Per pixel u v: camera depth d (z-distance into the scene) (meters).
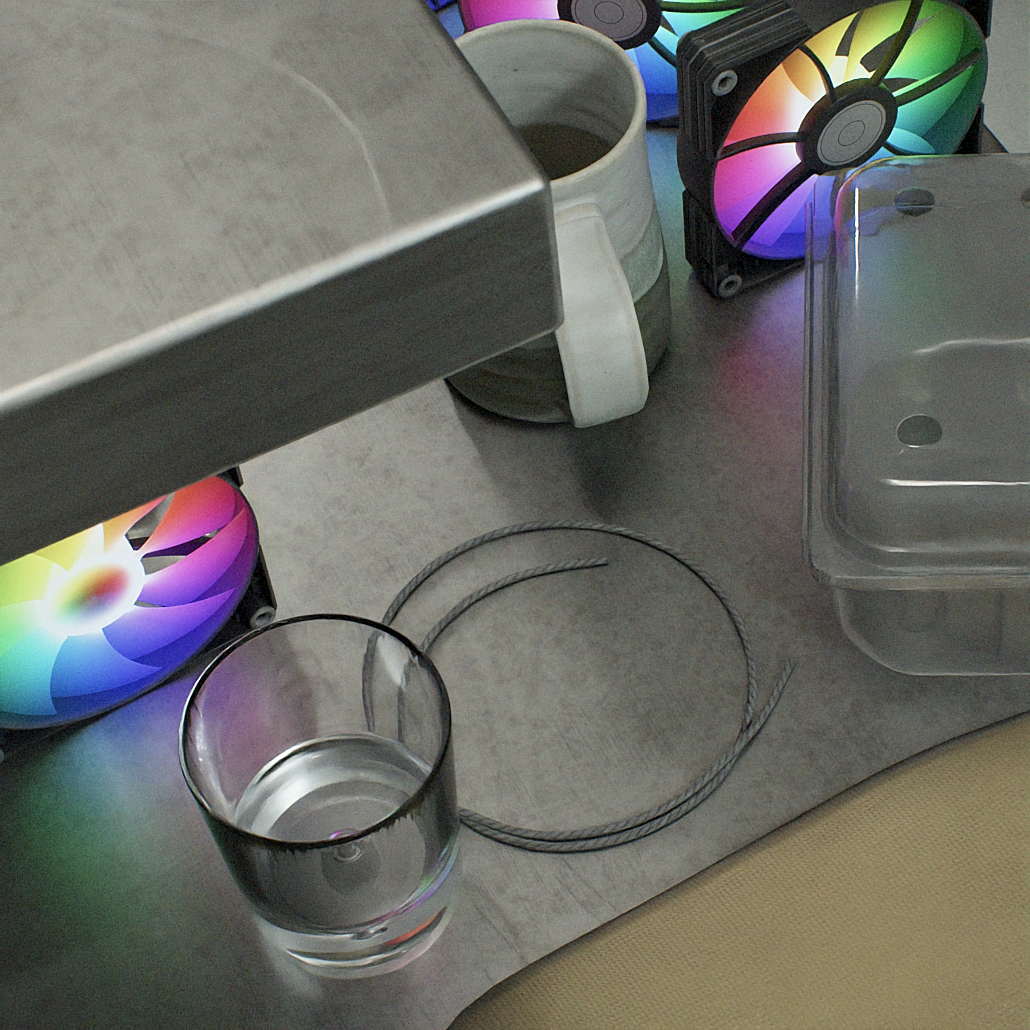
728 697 0.910
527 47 0.940
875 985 0.827
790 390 0.987
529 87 0.955
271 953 0.866
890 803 0.867
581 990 0.829
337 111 0.354
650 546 0.950
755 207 0.989
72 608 0.881
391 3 0.365
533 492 0.969
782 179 0.985
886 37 0.984
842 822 0.865
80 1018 0.858
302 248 0.340
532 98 0.960
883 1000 0.824
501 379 0.964
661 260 0.961
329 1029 0.848
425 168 0.346
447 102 0.353
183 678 0.933
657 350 0.982
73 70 0.363
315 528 0.967
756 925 0.842
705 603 0.934
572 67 0.942
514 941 0.862
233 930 0.872
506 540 0.957
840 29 0.965
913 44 0.977
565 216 0.895
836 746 0.895
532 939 0.861
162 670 0.931
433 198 0.343
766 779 0.890
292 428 0.356
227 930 0.872
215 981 0.862
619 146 0.894
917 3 0.947
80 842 0.897
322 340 0.346
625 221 0.921
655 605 0.935
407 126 0.351
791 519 0.952
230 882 0.883
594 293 0.890
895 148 1.000
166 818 0.900
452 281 0.349
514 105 0.962
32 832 0.901
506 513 0.964
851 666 0.913
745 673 0.915
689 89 0.939
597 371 0.895
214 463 0.354
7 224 0.346
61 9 0.370
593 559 0.945
